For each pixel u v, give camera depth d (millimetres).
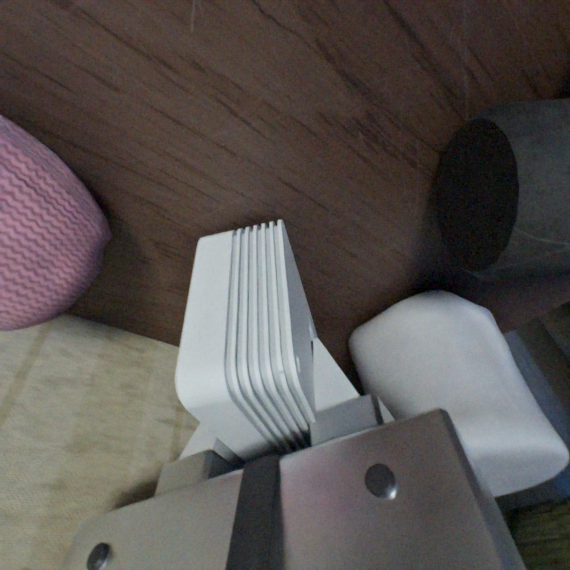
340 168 115
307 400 92
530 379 576
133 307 157
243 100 98
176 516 89
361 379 167
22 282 87
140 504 98
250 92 96
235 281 105
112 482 133
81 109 96
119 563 88
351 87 97
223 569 73
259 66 92
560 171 75
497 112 86
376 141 110
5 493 113
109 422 145
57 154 104
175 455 154
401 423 77
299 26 86
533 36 92
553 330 958
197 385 86
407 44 91
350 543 65
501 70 97
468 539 57
